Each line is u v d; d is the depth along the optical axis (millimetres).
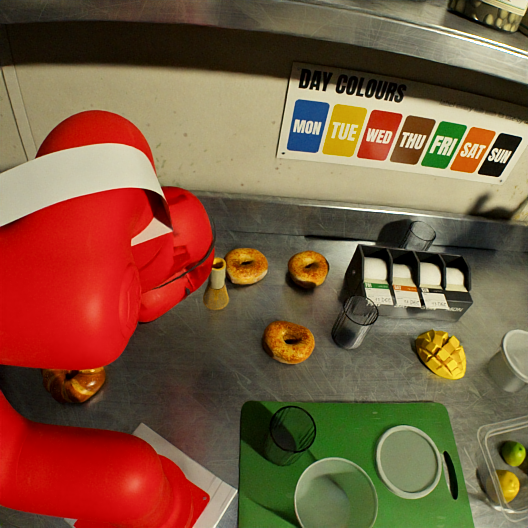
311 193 846
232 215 850
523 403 671
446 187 845
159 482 292
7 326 156
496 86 658
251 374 653
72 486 255
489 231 924
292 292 789
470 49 329
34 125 677
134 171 202
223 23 310
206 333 696
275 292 783
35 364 172
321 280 803
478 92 669
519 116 701
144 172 209
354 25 315
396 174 814
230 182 813
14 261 159
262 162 779
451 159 782
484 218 903
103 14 294
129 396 593
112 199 190
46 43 564
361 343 726
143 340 666
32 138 698
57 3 281
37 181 177
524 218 929
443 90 663
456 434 618
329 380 664
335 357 698
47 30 548
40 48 569
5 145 702
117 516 265
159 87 646
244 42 596
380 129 725
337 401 639
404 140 745
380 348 724
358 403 630
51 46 569
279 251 864
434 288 752
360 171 805
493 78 646
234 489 508
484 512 525
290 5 301
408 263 796
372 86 658
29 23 534
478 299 847
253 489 515
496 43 323
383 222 886
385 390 663
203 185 815
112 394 590
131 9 294
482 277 900
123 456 278
